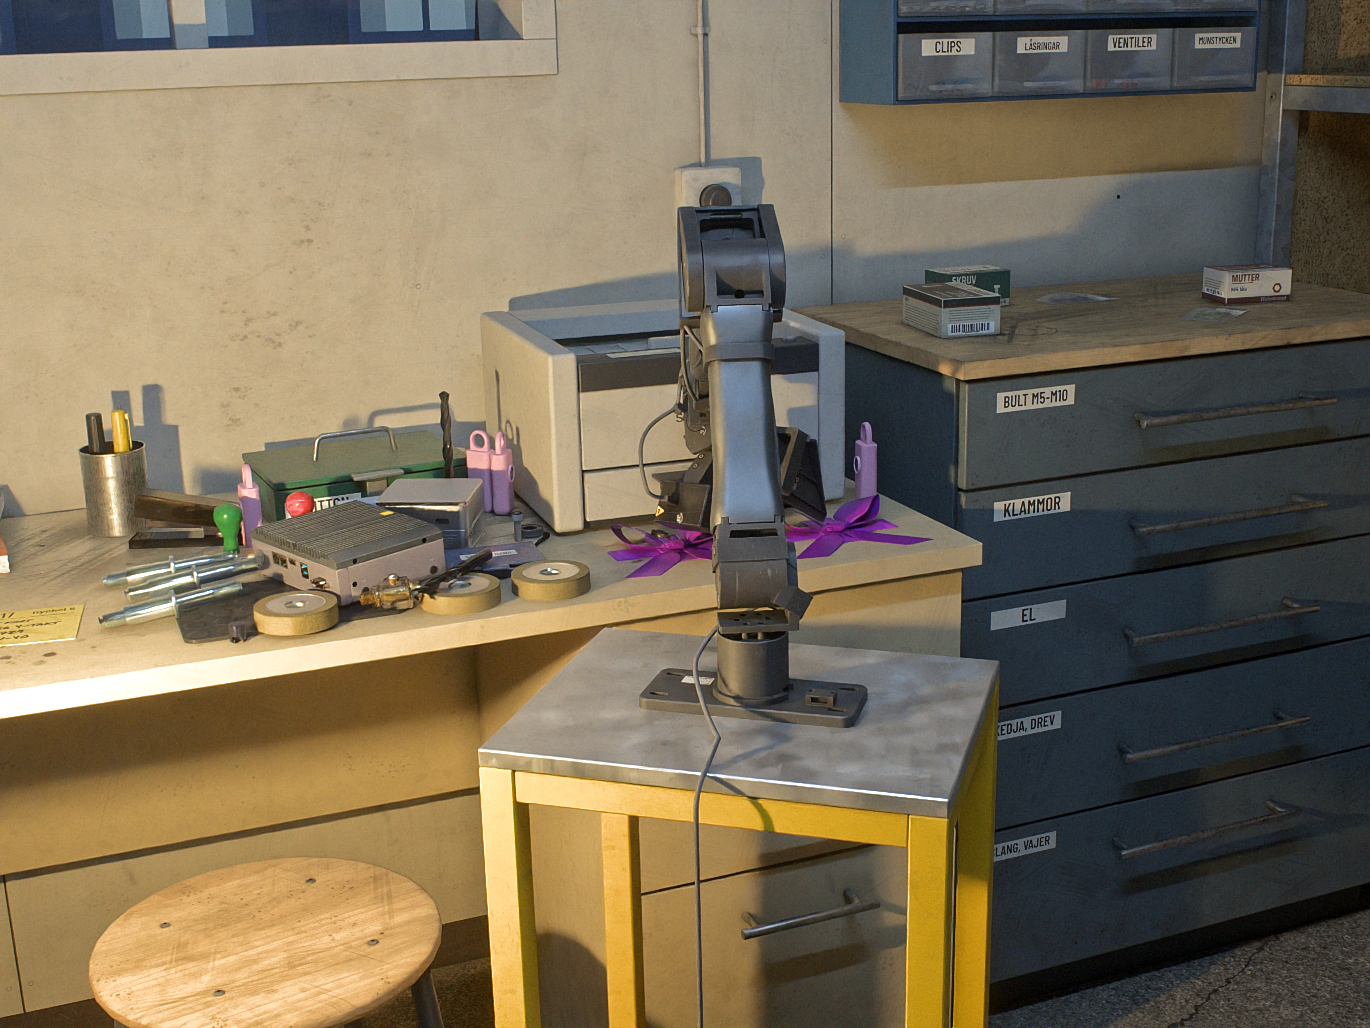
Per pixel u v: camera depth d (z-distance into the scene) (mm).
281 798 2246
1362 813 2436
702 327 1477
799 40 2321
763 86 2318
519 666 2096
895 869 1962
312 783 2257
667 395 1926
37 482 2082
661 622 1765
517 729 1420
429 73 2138
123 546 1933
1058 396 2052
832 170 2390
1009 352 2035
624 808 1358
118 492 1953
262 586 1765
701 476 1781
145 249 2063
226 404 2147
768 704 1430
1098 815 2243
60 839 2145
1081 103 2517
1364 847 2456
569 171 2243
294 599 1664
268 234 2115
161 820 2190
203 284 2100
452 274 2217
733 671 1431
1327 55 2602
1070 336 2131
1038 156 2511
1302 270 2686
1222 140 2630
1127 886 2295
